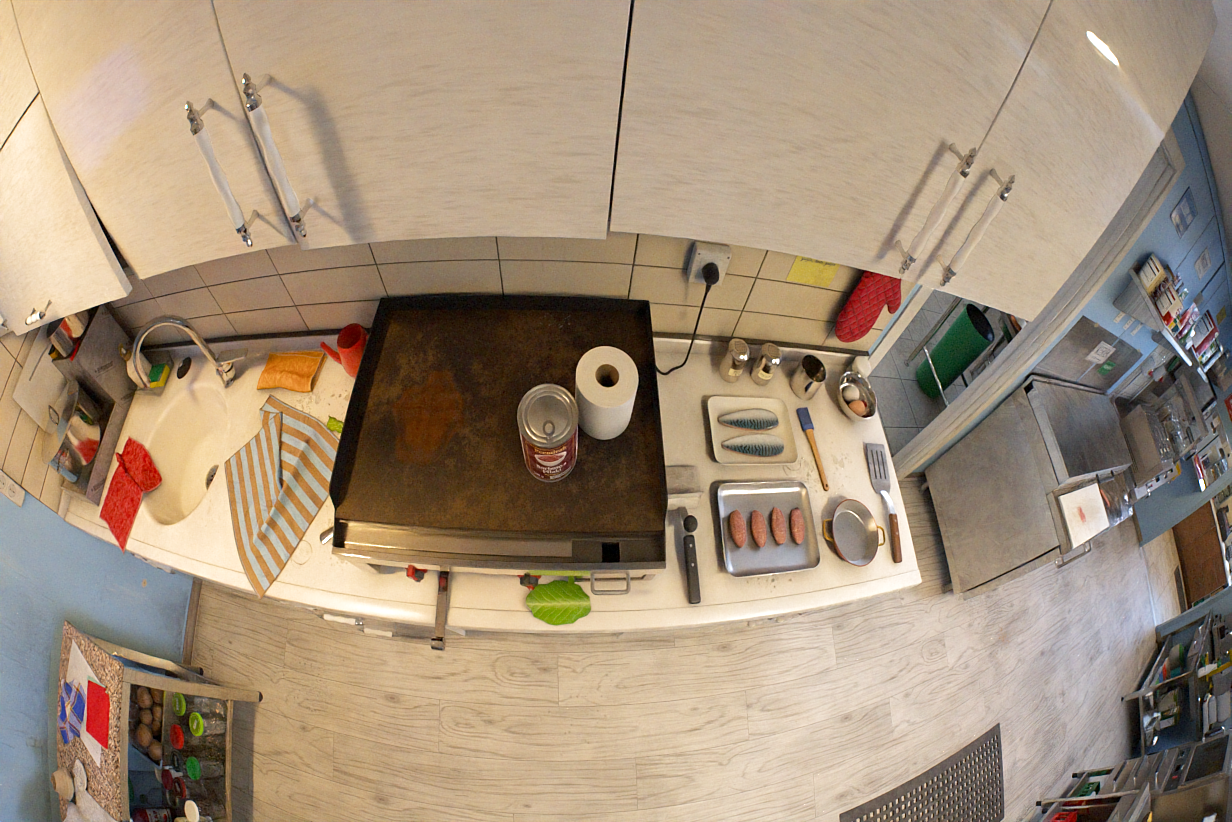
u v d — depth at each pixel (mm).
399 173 368
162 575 1071
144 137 220
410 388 763
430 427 731
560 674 1491
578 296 948
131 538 620
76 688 372
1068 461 1065
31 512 379
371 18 241
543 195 412
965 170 319
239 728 1104
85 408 578
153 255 343
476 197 405
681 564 845
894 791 1302
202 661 1174
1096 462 1102
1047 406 1183
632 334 881
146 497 697
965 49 244
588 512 698
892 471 1007
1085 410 1250
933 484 1886
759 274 906
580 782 1309
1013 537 1309
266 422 844
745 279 919
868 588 849
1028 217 381
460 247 810
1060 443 1100
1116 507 1134
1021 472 1293
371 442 702
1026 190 349
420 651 1449
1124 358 1133
